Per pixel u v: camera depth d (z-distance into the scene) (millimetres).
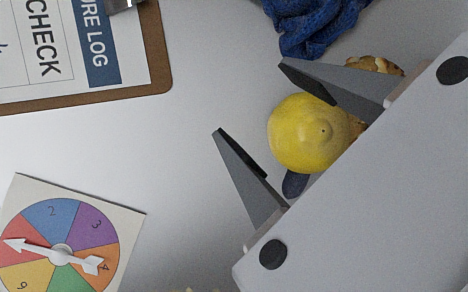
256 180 137
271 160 391
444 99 83
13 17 329
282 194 395
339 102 155
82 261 347
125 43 351
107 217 354
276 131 332
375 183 83
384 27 410
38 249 339
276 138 334
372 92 123
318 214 87
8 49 329
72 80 341
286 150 328
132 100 359
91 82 345
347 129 331
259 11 381
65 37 338
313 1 376
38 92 336
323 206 88
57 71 338
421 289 66
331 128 313
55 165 347
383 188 81
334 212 85
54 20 336
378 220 78
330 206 87
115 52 348
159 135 366
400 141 85
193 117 372
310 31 363
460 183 72
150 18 356
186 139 371
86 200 350
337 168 91
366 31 406
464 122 78
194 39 368
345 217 83
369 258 74
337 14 371
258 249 93
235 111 380
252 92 383
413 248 70
